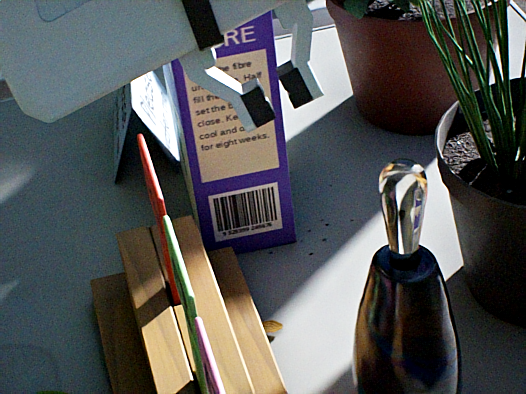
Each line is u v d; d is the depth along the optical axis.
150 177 0.573
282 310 0.693
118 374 0.644
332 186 0.784
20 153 0.867
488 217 0.598
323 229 0.749
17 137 0.885
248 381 0.571
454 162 0.638
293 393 0.638
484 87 0.590
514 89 0.676
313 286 0.706
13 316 0.720
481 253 0.631
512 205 0.581
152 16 0.481
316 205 0.770
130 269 0.652
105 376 0.668
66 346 0.692
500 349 0.644
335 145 0.822
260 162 0.699
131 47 0.485
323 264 0.721
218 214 0.717
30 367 0.682
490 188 0.613
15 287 0.742
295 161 0.813
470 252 0.644
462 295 0.683
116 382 0.639
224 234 0.727
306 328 0.678
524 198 0.601
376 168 0.794
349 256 0.724
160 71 0.936
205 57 0.495
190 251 0.658
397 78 0.782
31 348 0.695
